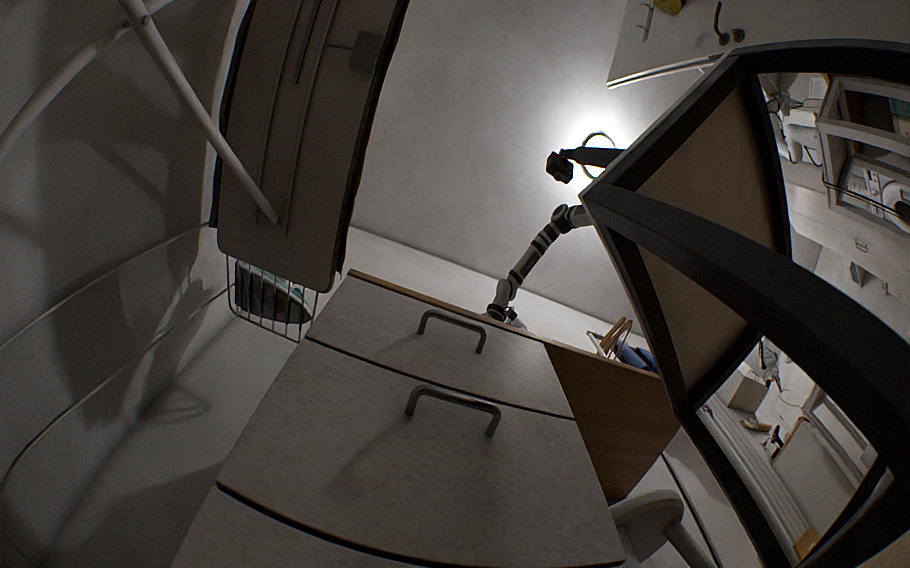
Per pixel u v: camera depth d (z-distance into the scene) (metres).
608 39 1.679
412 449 0.277
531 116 1.917
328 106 0.568
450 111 1.916
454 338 0.480
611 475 0.749
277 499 0.181
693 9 0.709
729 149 0.305
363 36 0.495
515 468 0.295
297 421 0.250
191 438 0.521
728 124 0.292
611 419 0.663
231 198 0.629
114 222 0.335
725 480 0.297
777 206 0.307
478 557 0.199
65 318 0.231
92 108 0.207
